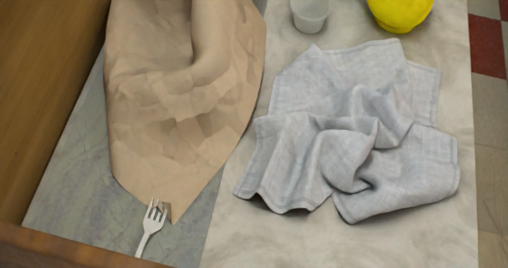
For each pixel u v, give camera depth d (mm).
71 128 840
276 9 1003
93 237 741
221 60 806
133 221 757
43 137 786
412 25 954
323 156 799
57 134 828
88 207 766
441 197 788
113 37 882
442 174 788
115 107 801
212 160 814
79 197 774
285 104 879
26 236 461
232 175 806
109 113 807
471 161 836
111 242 738
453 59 953
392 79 905
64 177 790
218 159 816
